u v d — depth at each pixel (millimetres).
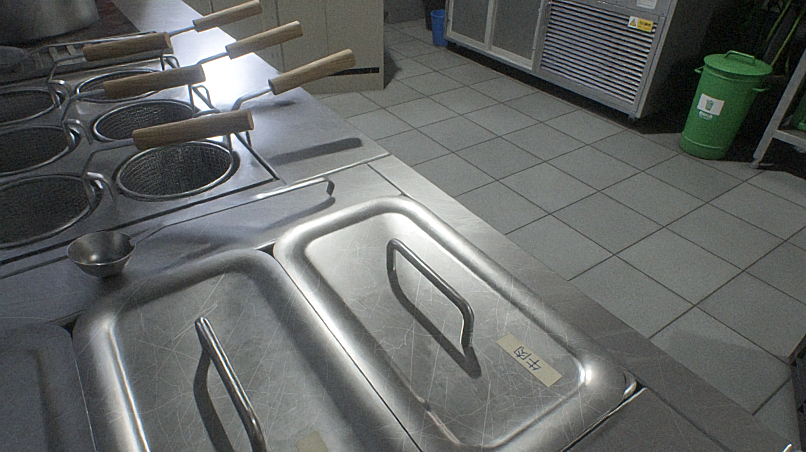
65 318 433
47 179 633
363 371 386
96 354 396
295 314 432
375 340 415
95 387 372
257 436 315
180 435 347
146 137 530
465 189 2133
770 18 2538
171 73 641
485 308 446
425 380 385
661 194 2121
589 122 2671
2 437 344
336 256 500
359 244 516
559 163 2319
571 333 419
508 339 418
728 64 2155
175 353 403
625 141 2502
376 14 2738
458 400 372
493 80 3136
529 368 395
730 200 2090
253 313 438
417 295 458
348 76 2904
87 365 388
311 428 352
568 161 2335
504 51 3128
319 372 389
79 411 356
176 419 357
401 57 3458
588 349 406
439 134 2539
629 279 1699
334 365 390
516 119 2690
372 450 339
